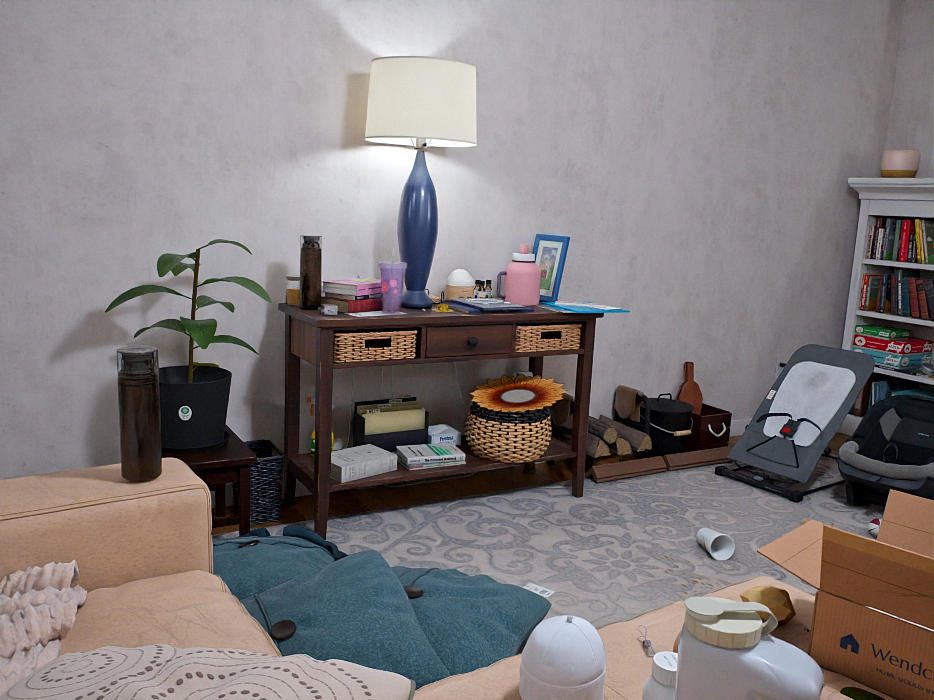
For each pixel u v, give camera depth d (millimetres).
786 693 899
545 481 3520
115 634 1292
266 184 2940
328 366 2689
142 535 1555
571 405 3624
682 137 3841
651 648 1376
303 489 3210
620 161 3690
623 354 3901
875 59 4398
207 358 2947
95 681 941
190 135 2786
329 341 2676
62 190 2628
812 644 1355
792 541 1473
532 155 3460
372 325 2721
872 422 3477
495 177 3392
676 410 3758
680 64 3759
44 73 2547
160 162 2755
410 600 2100
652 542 2905
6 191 2553
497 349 3002
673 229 3915
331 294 2860
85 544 1498
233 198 2892
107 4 2597
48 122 2575
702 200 3972
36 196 2595
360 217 3135
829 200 4418
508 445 3067
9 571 1433
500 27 3281
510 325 3011
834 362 3723
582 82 3517
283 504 3094
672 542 2914
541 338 3217
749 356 4329
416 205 2931
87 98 2616
